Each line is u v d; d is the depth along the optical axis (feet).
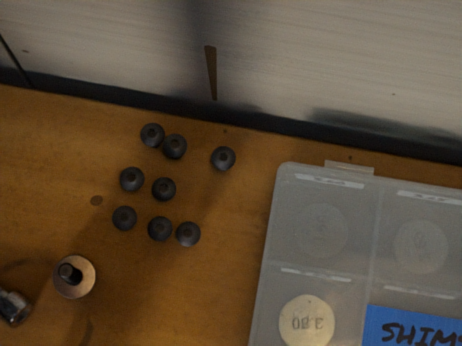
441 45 1.406
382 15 1.344
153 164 1.830
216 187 1.821
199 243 1.794
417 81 1.564
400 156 1.848
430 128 1.784
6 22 1.653
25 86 2.007
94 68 1.807
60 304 1.762
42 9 1.562
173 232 1.798
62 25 1.616
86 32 1.628
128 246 1.790
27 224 1.798
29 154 1.831
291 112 1.845
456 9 1.282
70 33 1.647
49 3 1.531
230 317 1.760
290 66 1.605
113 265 1.781
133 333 1.751
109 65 1.774
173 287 1.773
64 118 1.850
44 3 1.535
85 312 1.759
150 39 1.604
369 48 1.467
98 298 1.765
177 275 1.778
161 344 1.746
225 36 1.529
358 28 1.402
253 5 1.392
